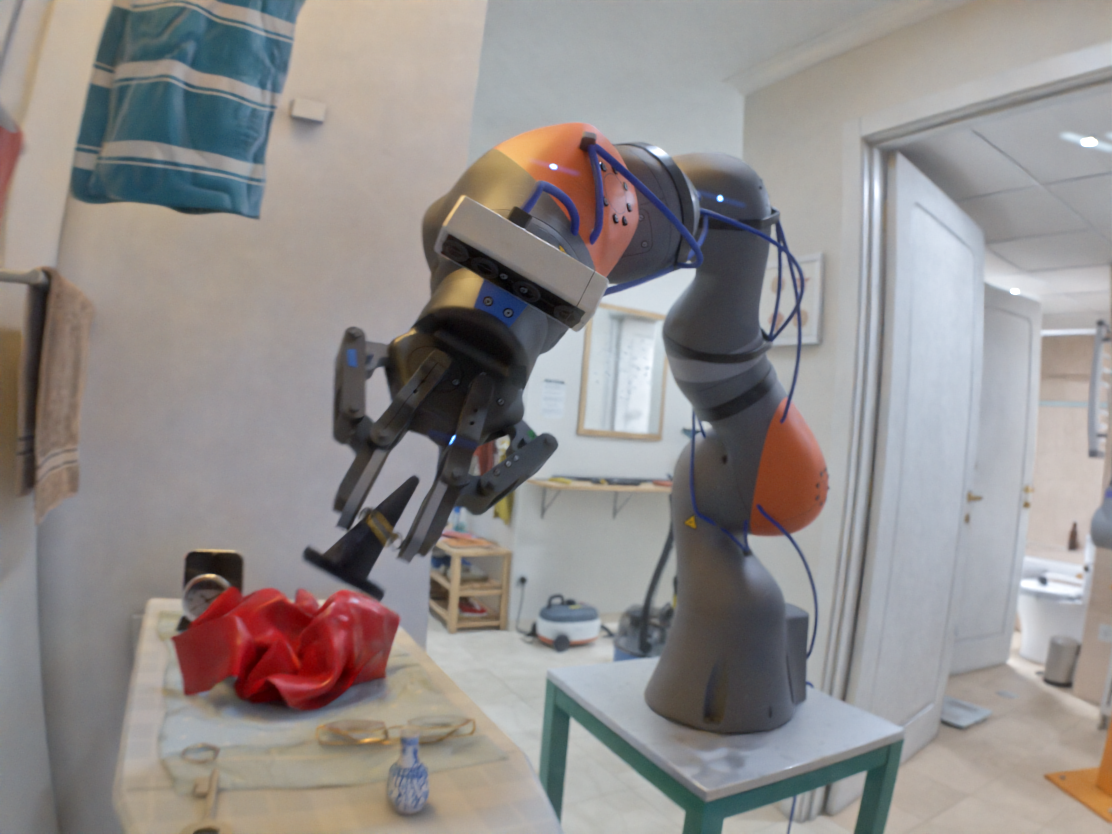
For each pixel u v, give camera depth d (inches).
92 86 22.71
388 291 41.22
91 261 32.41
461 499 13.47
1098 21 50.03
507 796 18.70
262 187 26.78
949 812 76.32
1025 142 76.82
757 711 37.02
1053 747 93.31
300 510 39.07
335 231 39.35
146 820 14.39
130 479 34.08
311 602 26.82
